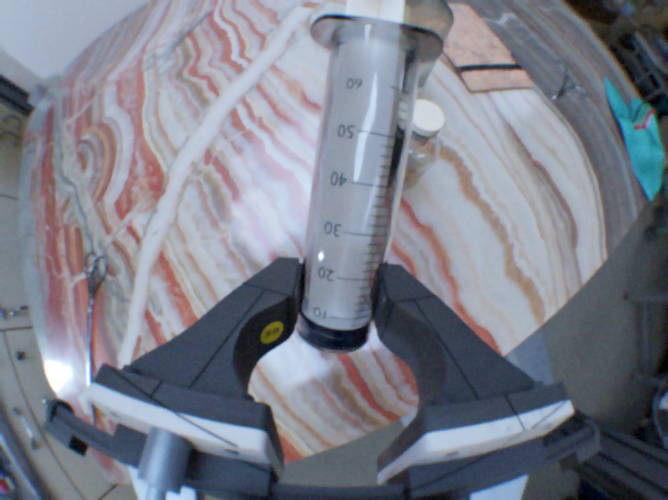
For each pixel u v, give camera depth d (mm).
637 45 690
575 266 254
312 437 249
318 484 997
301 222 268
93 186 282
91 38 308
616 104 250
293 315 98
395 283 98
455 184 267
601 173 263
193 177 276
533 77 279
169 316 264
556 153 267
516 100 275
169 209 274
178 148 280
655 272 1001
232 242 268
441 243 262
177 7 311
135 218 275
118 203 277
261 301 86
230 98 284
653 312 974
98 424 253
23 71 218
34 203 287
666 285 980
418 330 84
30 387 352
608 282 1026
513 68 270
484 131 272
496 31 288
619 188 260
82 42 298
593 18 755
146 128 285
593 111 273
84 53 318
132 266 270
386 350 255
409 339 89
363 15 70
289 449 248
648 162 230
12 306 396
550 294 253
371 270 92
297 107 279
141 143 283
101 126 291
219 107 283
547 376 566
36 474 200
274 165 274
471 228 263
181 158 279
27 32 146
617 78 281
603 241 255
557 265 256
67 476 293
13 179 479
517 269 257
